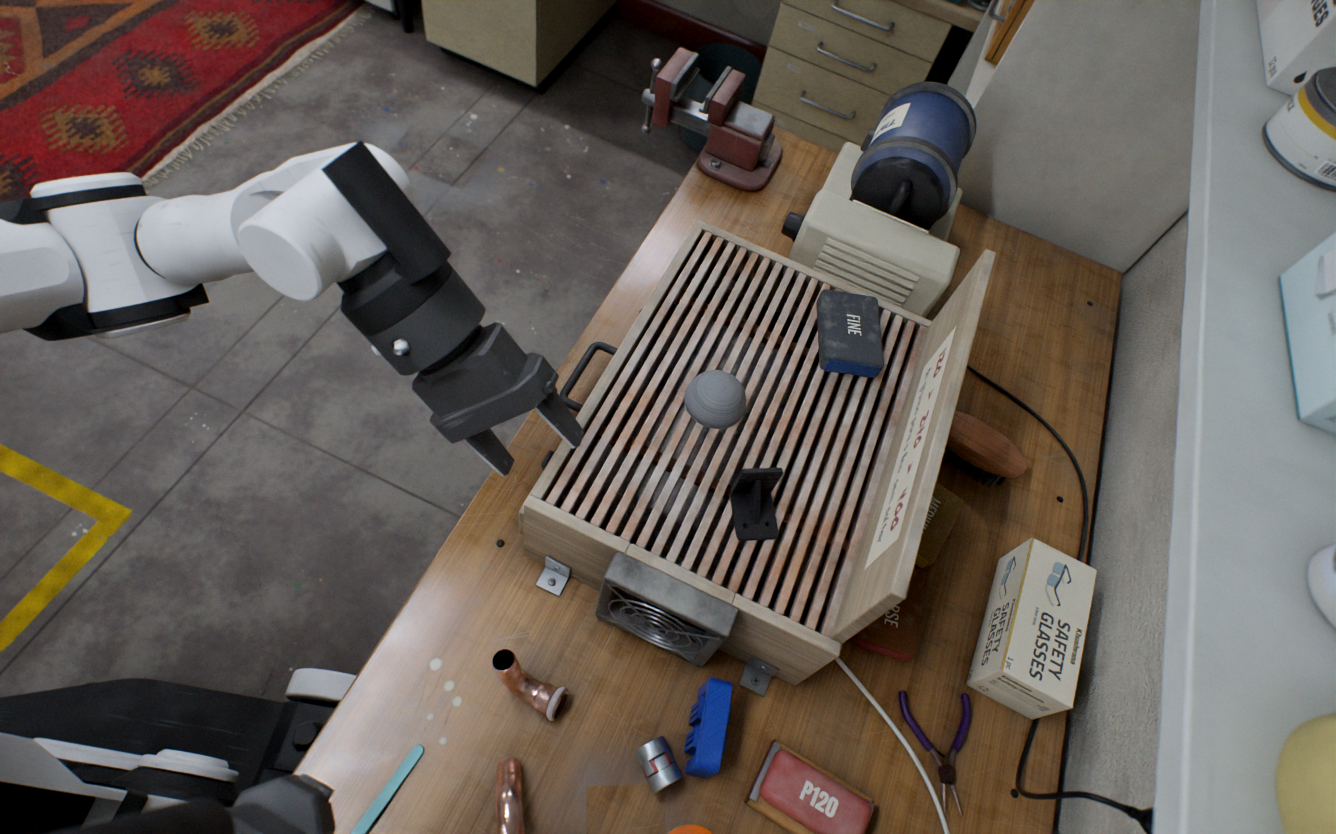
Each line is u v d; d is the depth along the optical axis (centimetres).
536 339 202.2
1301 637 38.5
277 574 160.7
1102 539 92.7
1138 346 106.1
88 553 156.9
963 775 74.2
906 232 90.9
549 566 77.2
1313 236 56.2
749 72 242.2
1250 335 49.5
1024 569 79.1
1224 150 60.2
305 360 188.0
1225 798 33.6
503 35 233.5
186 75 230.9
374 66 247.4
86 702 128.6
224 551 161.4
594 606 77.0
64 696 128.6
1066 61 100.6
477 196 225.2
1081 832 72.8
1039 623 76.2
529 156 237.3
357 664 154.2
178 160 213.7
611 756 70.1
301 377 185.4
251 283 197.0
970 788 73.7
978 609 83.6
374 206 51.2
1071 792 57.6
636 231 228.1
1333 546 39.8
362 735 67.8
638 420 74.1
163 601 154.5
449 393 61.9
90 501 162.3
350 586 161.8
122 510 162.4
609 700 72.6
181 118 221.6
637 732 71.5
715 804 69.4
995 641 77.2
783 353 81.2
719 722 67.8
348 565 164.0
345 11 258.5
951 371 66.5
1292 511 42.6
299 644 154.4
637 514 68.9
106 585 154.3
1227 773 34.2
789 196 113.2
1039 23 98.5
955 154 94.3
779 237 108.4
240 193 57.2
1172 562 41.4
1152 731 69.6
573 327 206.1
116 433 170.9
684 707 73.4
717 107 105.4
